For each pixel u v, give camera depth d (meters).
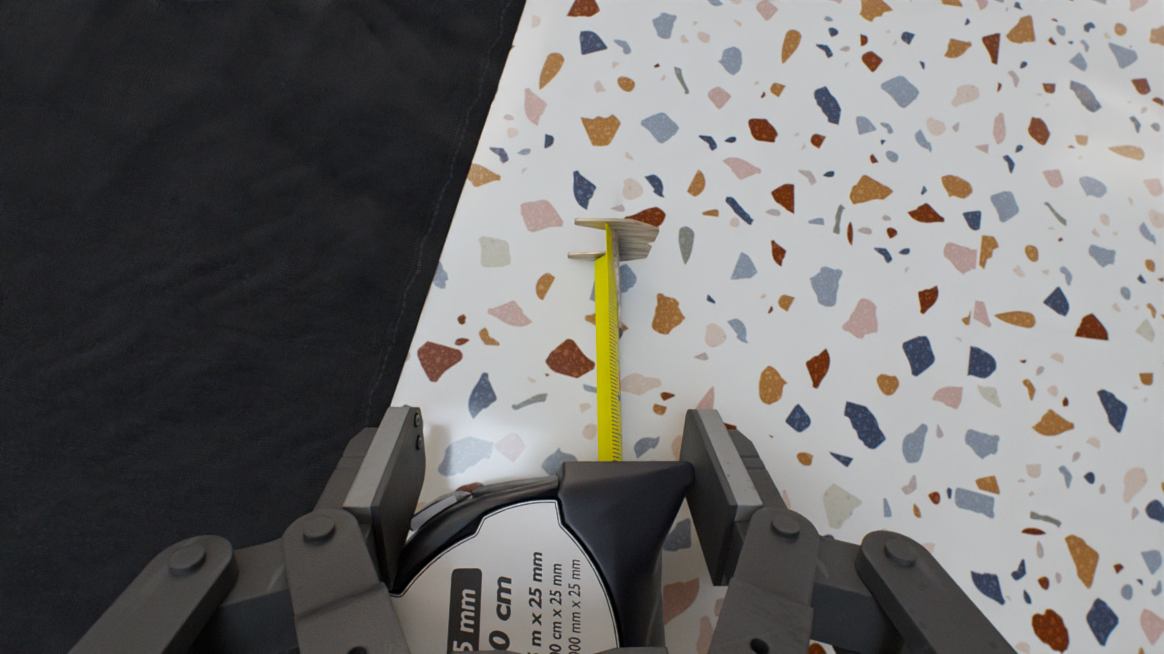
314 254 0.174
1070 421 0.196
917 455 0.186
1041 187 0.213
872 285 0.196
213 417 0.161
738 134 0.201
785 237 0.196
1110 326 0.205
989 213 0.208
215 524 0.156
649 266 0.187
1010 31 0.226
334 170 0.179
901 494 0.183
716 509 0.118
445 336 0.175
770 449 0.180
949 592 0.092
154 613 0.082
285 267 0.172
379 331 0.171
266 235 0.173
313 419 0.164
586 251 0.181
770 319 0.189
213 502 0.157
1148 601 0.186
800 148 0.203
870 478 0.183
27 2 0.178
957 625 0.087
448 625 0.117
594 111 0.196
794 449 0.181
